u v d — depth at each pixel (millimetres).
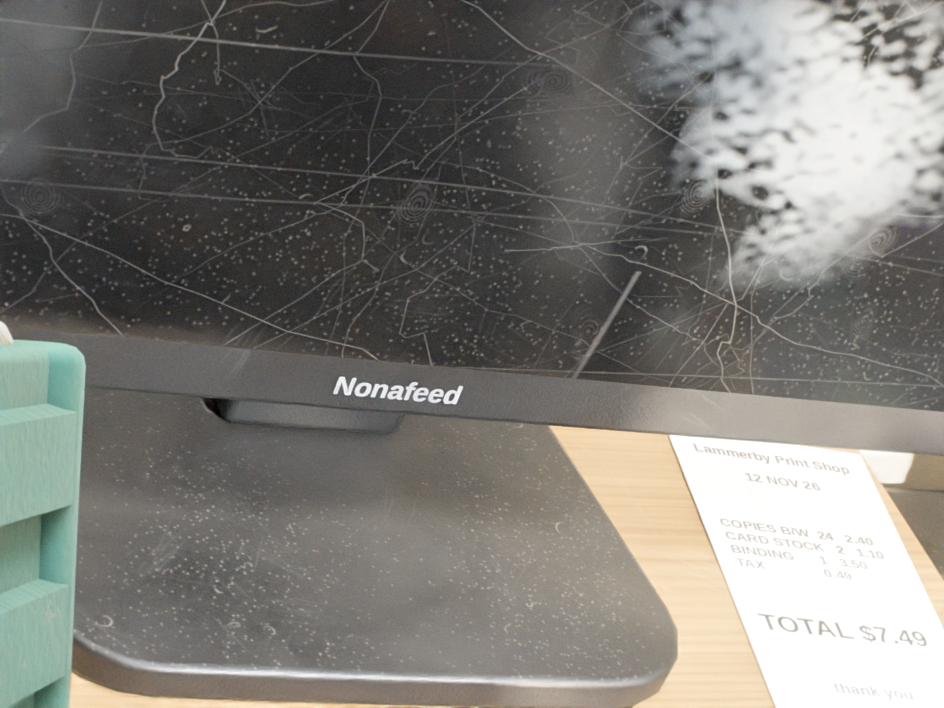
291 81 614
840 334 732
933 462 1072
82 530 678
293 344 671
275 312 662
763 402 742
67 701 78
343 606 691
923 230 714
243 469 726
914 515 1029
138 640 650
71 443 77
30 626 73
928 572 830
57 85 594
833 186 691
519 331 692
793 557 808
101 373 658
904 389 756
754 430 748
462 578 720
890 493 1037
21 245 622
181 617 664
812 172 685
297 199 639
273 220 641
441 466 761
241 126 619
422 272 668
